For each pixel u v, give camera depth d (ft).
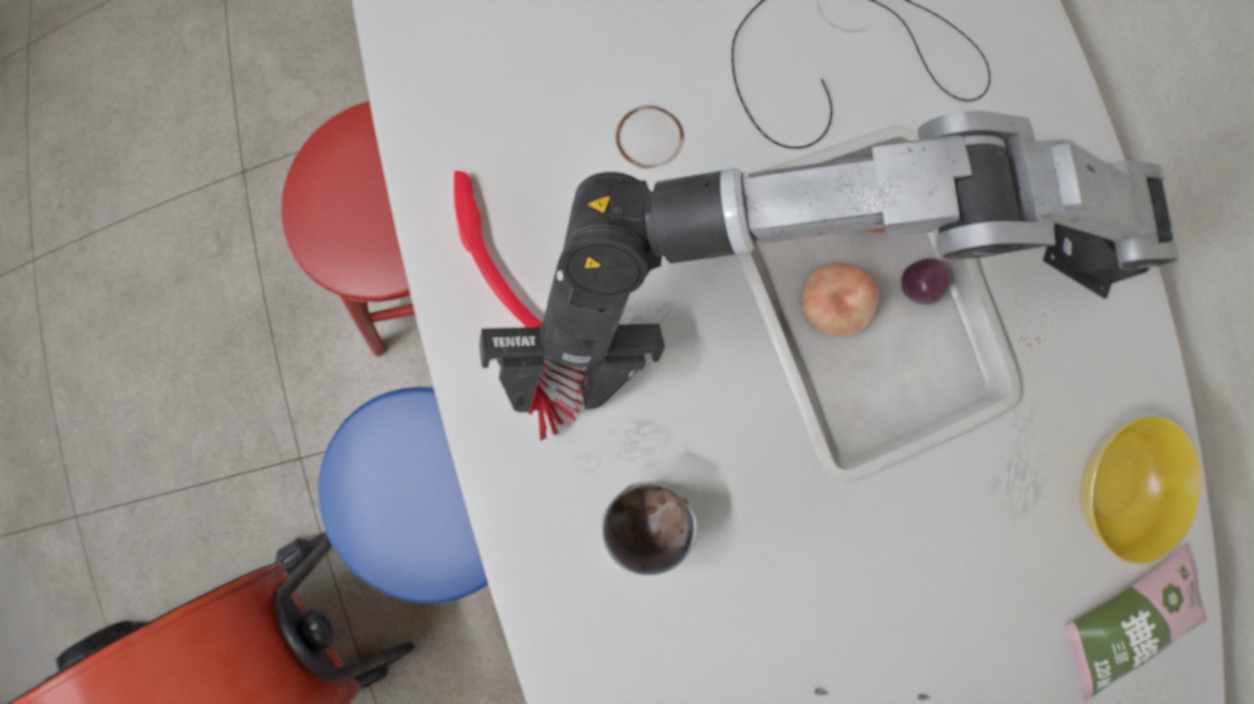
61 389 4.944
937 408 2.516
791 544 2.491
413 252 2.552
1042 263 2.553
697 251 1.768
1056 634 2.465
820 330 2.412
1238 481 2.387
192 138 5.065
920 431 2.466
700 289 2.544
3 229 5.028
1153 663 2.453
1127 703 2.443
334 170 3.550
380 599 4.859
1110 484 2.471
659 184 1.778
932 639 2.467
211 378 4.951
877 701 2.453
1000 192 1.604
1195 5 1.981
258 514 4.892
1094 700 2.446
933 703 2.451
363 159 3.554
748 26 2.606
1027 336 2.536
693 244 1.752
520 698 4.817
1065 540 2.488
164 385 4.948
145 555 4.867
